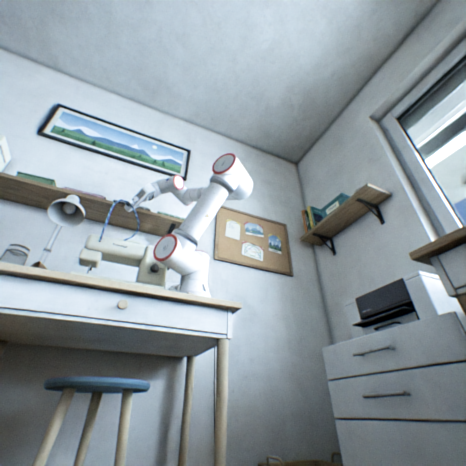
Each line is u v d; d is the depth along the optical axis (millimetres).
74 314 819
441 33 1623
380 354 934
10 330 906
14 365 1060
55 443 996
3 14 1758
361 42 1881
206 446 1183
